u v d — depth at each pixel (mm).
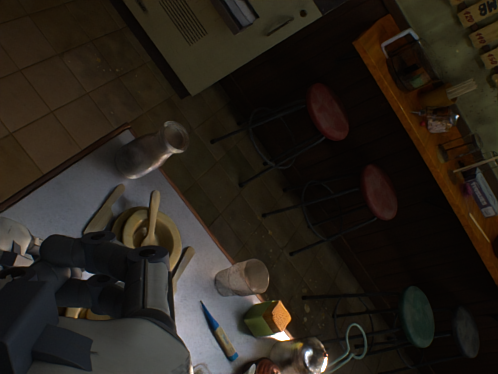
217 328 860
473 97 2086
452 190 2013
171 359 141
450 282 2659
